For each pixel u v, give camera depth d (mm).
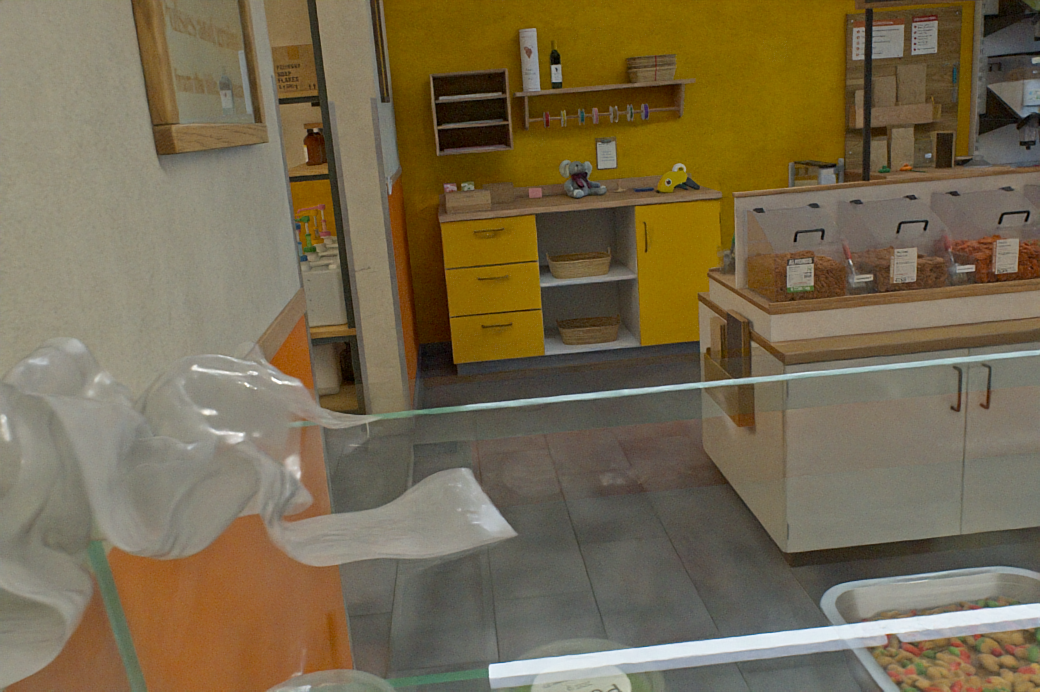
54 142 657
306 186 5270
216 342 1035
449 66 5166
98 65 755
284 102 3919
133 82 837
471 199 4852
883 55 5299
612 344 5056
